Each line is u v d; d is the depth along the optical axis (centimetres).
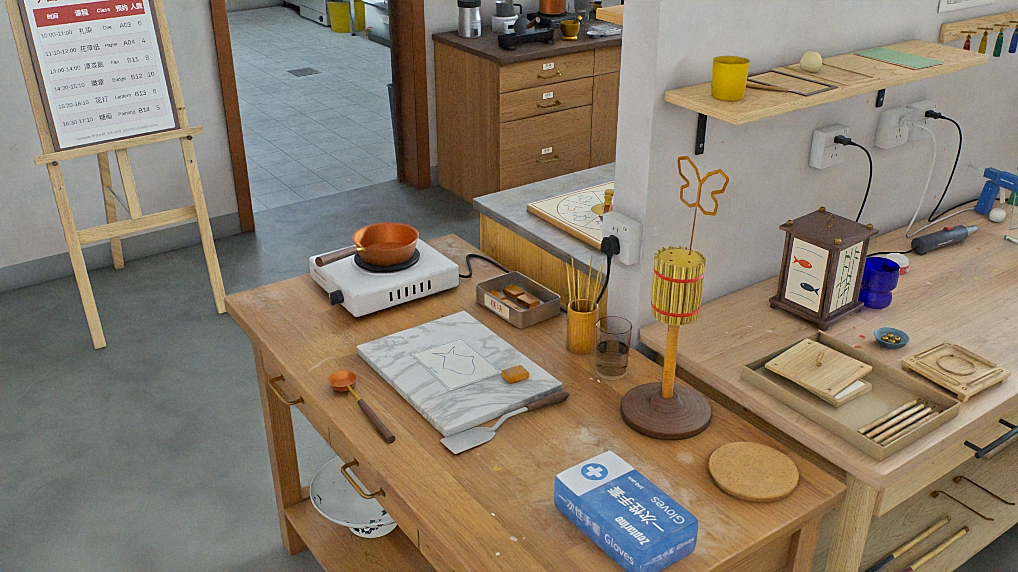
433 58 464.6
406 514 156.0
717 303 211.7
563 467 162.7
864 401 176.2
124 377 329.6
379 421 171.7
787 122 204.9
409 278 212.3
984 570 245.7
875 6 207.4
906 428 167.1
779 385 181.2
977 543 221.4
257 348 222.3
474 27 447.2
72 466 284.9
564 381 186.9
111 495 273.0
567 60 439.3
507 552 144.2
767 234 216.5
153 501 270.8
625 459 164.7
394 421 174.7
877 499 169.3
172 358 341.0
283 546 254.7
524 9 484.6
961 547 220.3
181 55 392.9
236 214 435.7
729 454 163.9
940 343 189.9
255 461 287.7
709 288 211.6
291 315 210.7
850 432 164.3
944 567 214.5
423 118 473.3
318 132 574.6
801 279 202.1
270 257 416.9
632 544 136.9
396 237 225.2
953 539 221.1
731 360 190.1
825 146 210.8
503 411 176.0
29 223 383.0
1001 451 253.2
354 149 546.3
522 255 240.3
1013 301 212.5
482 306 214.6
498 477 160.3
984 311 208.3
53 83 318.9
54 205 386.2
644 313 201.6
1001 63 249.1
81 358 340.8
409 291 212.9
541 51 426.2
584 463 153.4
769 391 178.5
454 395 178.9
